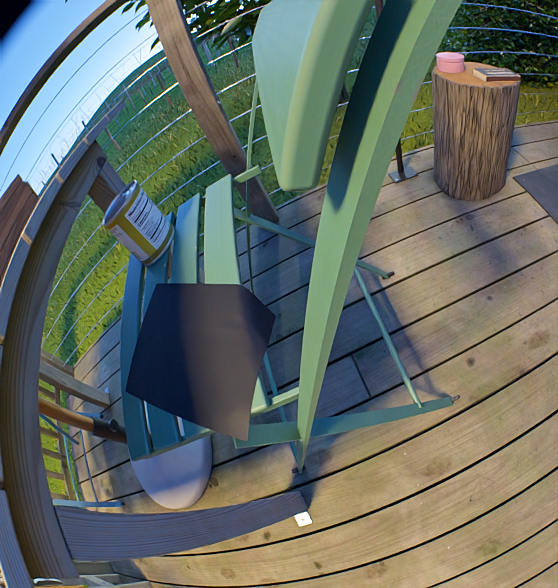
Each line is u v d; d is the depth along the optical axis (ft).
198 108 1.609
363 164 0.205
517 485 1.985
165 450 0.777
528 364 2.354
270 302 2.799
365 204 0.232
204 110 1.664
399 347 2.512
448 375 2.386
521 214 2.965
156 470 1.970
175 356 0.854
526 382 2.300
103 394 2.412
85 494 1.888
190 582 1.616
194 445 2.121
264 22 0.332
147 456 0.730
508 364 2.372
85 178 0.710
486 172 2.721
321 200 3.277
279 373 2.507
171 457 2.031
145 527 0.564
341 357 2.540
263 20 0.363
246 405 0.771
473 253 2.808
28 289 0.330
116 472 2.119
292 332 2.653
